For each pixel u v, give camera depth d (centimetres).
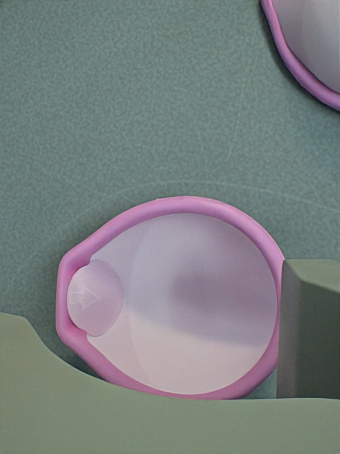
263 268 22.9
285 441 9.2
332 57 22.1
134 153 25.5
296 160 24.3
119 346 23.2
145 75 25.6
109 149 25.7
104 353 22.8
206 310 24.5
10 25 26.9
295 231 24.1
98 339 23.0
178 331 24.5
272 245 21.1
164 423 9.6
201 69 25.2
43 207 26.1
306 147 24.2
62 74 26.3
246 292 23.9
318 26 22.0
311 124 24.2
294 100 24.4
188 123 25.1
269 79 24.6
